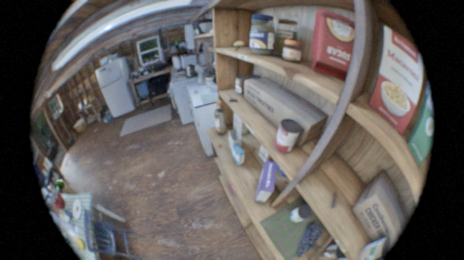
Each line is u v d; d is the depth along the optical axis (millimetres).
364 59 104
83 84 2047
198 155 1914
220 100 918
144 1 344
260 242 642
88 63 1861
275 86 634
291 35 369
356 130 317
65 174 915
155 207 1210
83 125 2300
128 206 1119
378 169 215
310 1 239
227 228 1093
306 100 522
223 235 1026
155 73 2903
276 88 614
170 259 702
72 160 1355
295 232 427
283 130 391
